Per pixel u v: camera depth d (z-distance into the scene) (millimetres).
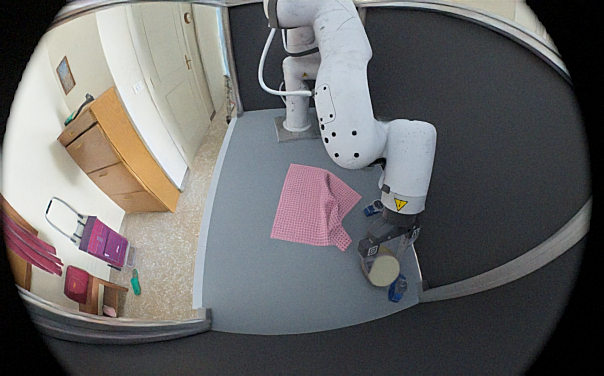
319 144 685
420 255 387
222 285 370
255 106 840
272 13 171
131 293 852
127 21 338
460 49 154
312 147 673
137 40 537
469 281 181
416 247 409
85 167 656
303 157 638
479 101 165
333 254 427
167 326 163
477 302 118
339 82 169
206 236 451
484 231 185
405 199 209
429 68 269
